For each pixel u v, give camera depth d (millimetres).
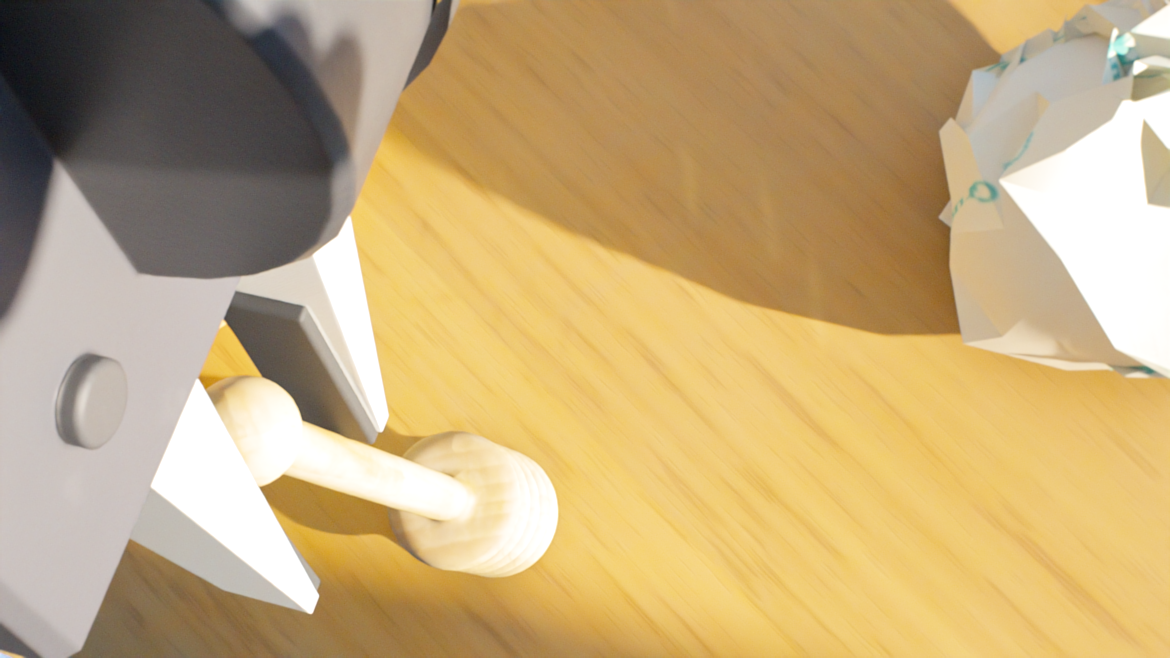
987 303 291
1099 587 297
